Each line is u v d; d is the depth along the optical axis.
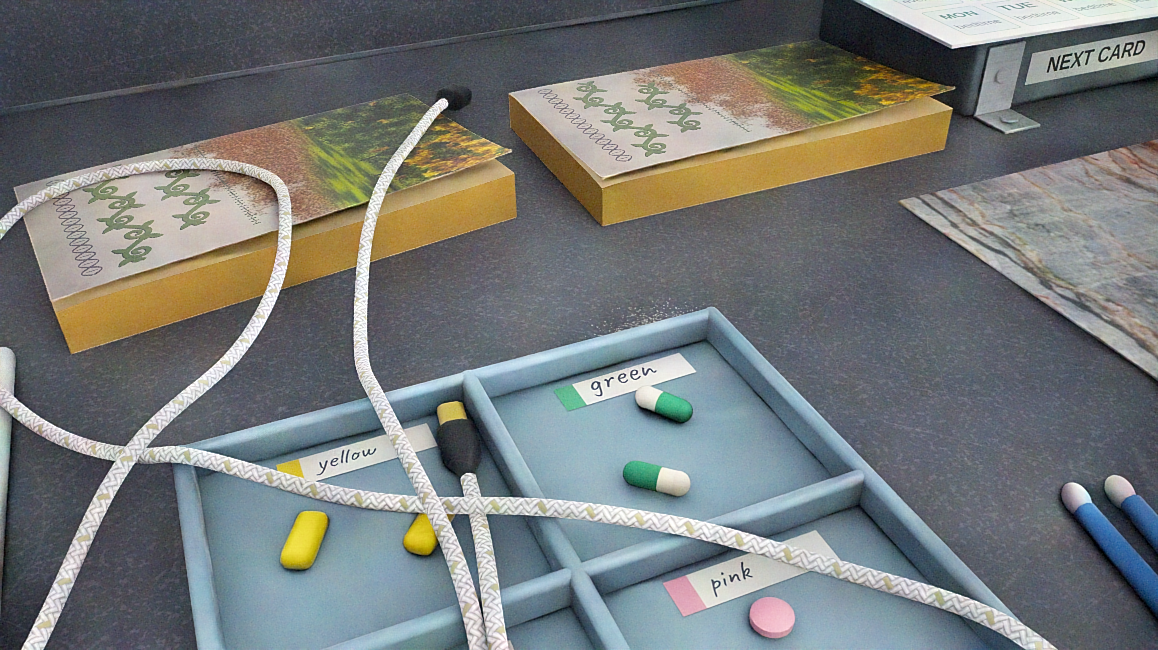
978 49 0.460
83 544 0.244
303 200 0.369
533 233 0.393
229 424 0.301
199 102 0.510
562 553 0.238
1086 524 0.256
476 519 0.249
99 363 0.327
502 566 0.249
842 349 0.328
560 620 0.235
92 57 0.505
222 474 0.277
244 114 0.496
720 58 0.496
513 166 0.443
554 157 0.429
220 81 0.533
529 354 0.328
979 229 0.389
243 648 0.229
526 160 0.447
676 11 0.619
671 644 0.229
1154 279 0.358
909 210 0.403
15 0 0.478
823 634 0.230
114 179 0.395
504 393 0.303
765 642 0.229
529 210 0.409
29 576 0.253
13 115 0.500
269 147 0.416
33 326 0.345
